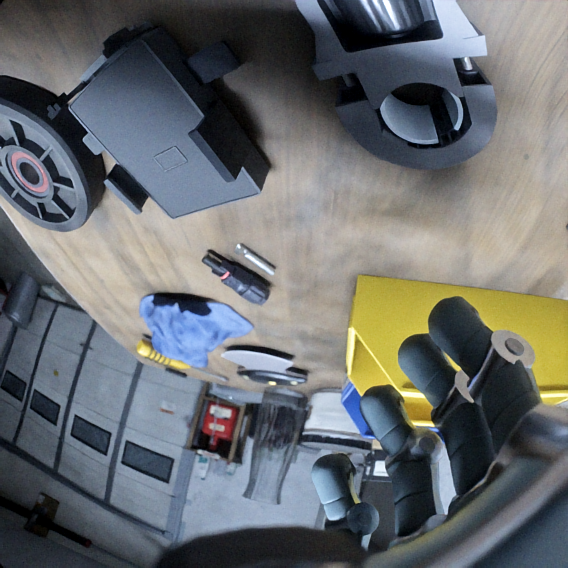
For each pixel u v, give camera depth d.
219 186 0.164
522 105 0.101
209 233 0.238
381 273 0.236
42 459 2.595
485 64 0.093
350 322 0.241
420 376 0.101
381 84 0.090
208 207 0.179
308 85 0.129
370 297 0.231
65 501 2.421
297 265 0.249
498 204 0.156
